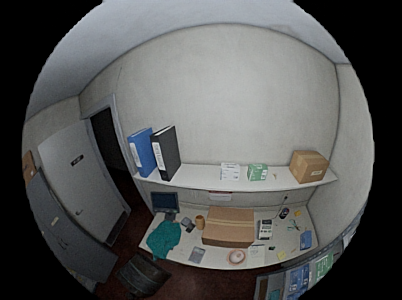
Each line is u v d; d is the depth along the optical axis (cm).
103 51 33.2
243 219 70.6
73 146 79.9
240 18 25.2
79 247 34.7
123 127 82.9
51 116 37.9
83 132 96.4
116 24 15.2
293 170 56.1
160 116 71.6
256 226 77.7
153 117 72.9
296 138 56.0
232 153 72.5
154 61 53.9
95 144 123.7
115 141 275.6
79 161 90.3
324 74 24.9
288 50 30.9
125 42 36.9
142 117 74.7
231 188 57.0
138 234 145.4
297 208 78.3
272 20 16.7
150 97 66.5
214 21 32.2
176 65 53.8
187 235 79.8
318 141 50.0
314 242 32.8
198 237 77.6
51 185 38.9
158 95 65.0
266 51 37.5
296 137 55.7
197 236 78.6
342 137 31.1
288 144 59.6
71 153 76.5
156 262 101.9
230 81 52.8
